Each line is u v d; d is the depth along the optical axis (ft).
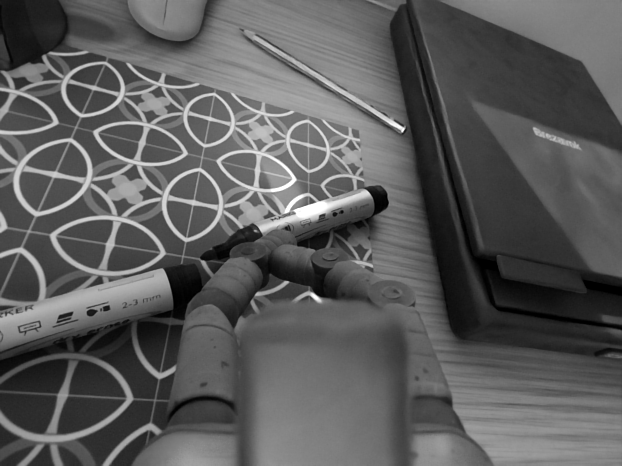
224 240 0.794
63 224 0.697
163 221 0.768
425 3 1.390
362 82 1.277
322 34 1.343
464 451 0.295
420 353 0.398
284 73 1.155
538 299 0.872
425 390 0.357
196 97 0.972
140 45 1.004
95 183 0.759
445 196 0.972
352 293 0.504
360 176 1.034
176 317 0.682
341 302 0.182
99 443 0.556
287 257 0.574
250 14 1.252
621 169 1.255
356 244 0.910
